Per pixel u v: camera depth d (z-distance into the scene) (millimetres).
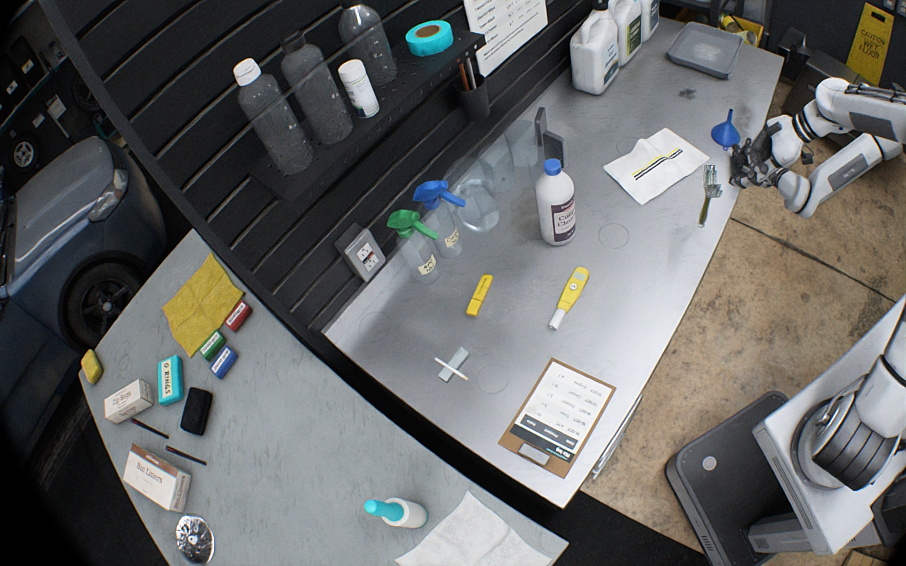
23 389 1566
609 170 1213
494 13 1030
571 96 1430
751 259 1952
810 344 1642
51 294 1695
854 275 1764
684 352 1772
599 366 915
